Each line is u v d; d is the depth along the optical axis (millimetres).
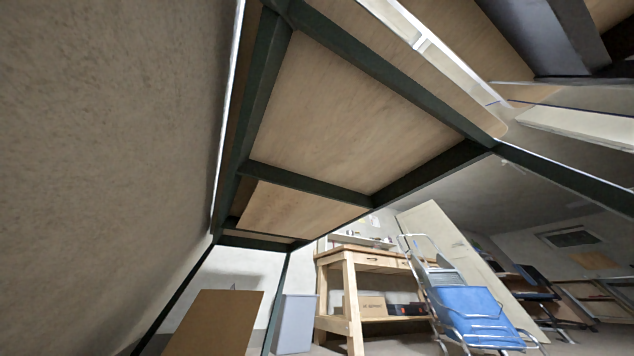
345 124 365
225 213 636
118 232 249
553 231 3996
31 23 90
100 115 144
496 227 4278
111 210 213
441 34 240
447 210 3513
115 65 134
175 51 175
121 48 132
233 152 345
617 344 1280
